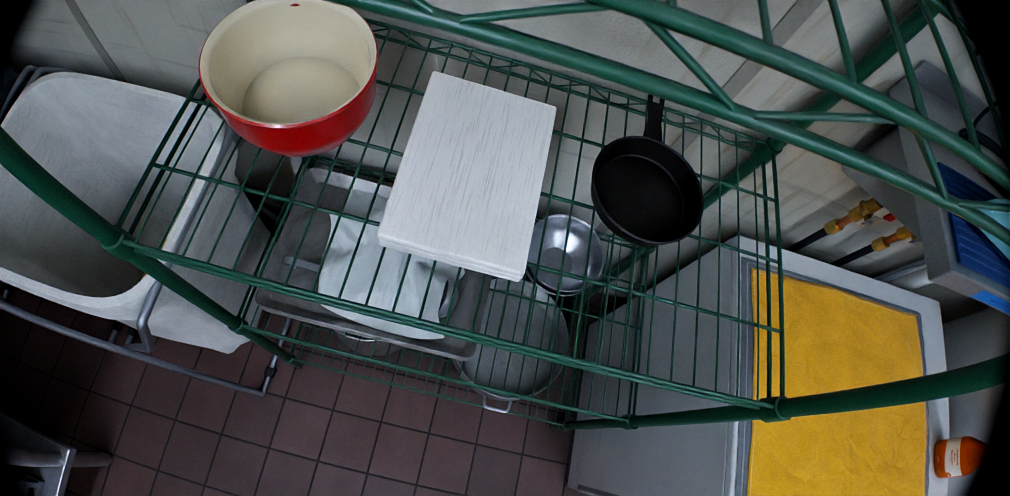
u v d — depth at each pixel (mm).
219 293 1026
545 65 721
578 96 767
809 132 154
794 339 833
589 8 128
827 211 889
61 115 883
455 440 1471
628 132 821
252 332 988
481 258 535
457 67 764
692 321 988
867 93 129
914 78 137
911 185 157
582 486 1338
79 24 804
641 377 556
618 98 752
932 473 793
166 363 1130
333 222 956
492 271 550
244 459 1341
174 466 1294
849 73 130
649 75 148
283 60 615
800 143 154
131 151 1040
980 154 133
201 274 912
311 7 564
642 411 1104
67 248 1011
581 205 630
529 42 144
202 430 1346
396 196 544
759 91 668
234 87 568
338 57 621
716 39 126
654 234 623
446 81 616
